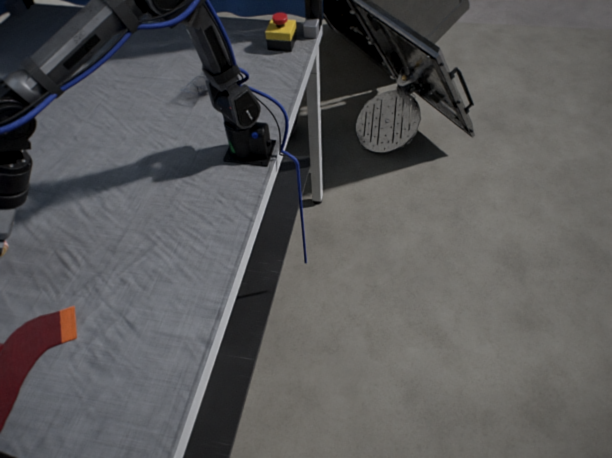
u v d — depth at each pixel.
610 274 1.656
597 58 2.442
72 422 0.681
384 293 1.643
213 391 1.224
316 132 1.596
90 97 1.158
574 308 1.581
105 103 1.141
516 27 2.654
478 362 1.479
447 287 1.648
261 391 1.449
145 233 0.889
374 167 2.023
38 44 1.317
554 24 2.662
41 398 0.704
